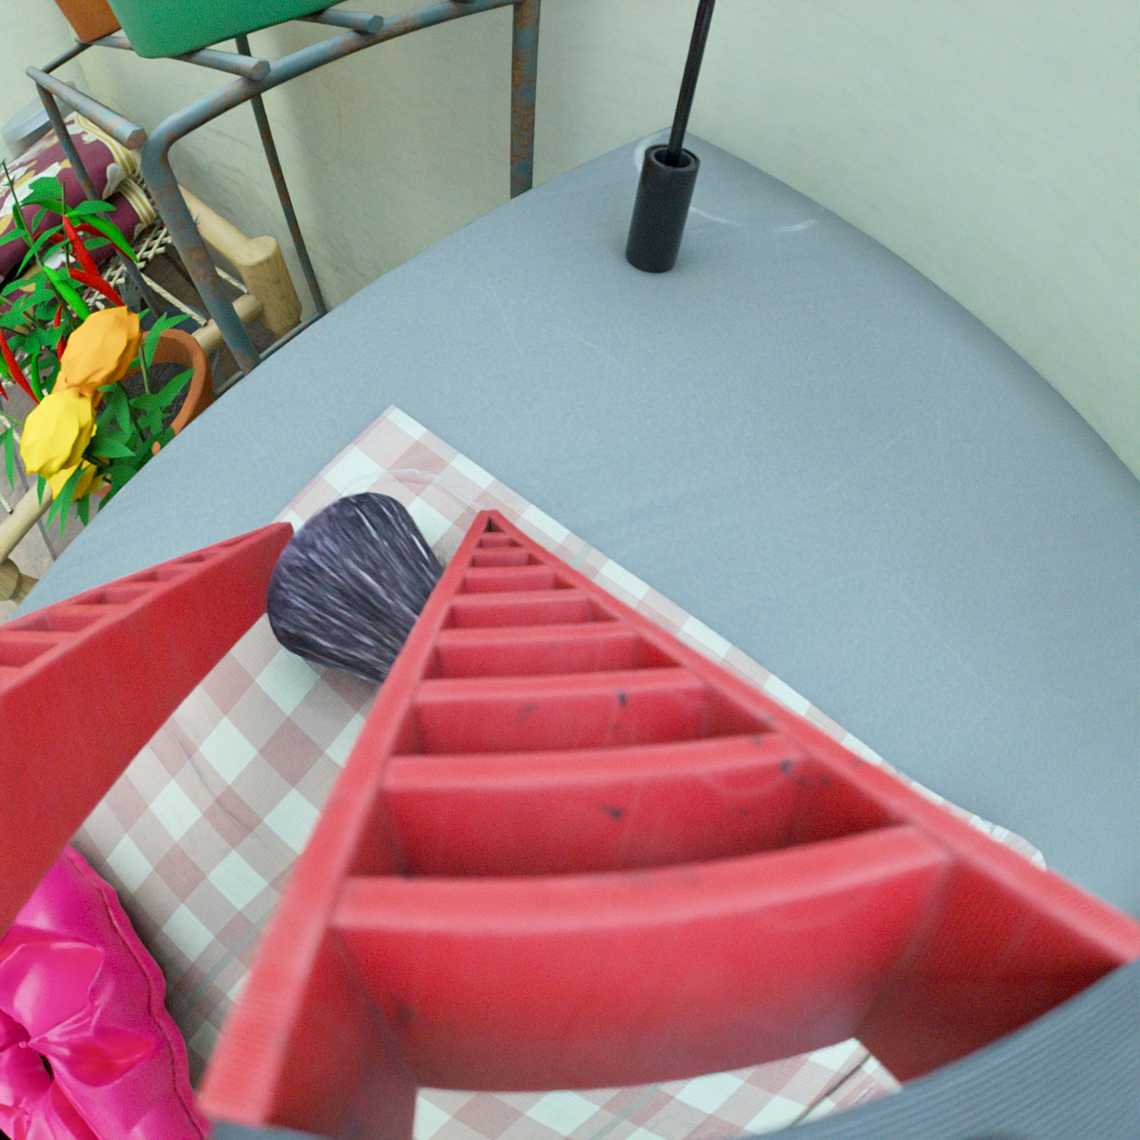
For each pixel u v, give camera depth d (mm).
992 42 111
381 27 139
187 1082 72
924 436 168
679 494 152
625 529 147
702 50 113
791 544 149
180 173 784
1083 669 142
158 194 133
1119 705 139
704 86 206
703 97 211
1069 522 163
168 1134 56
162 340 449
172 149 722
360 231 520
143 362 254
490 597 68
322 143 436
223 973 96
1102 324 156
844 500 156
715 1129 90
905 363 180
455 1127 88
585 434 156
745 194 209
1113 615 151
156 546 134
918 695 136
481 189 361
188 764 113
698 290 182
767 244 196
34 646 52
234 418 151
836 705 134
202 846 107
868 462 162
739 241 195
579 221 191
